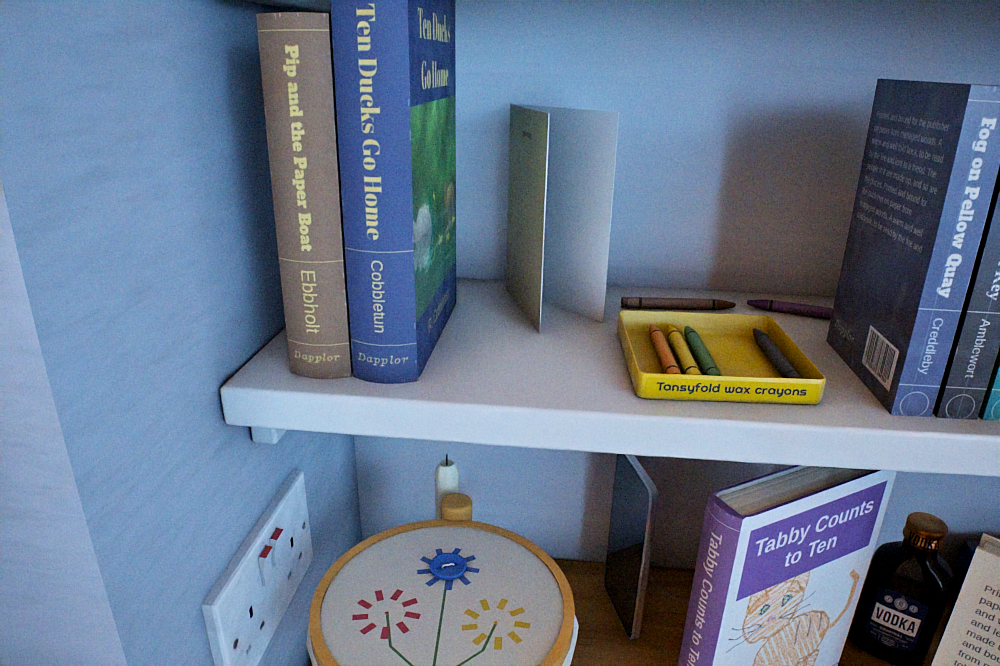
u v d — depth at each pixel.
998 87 0.308
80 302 0.278
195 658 0.386
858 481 0.448
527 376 0.417
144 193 0.318
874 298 0.405
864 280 0.420
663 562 0.698
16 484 0.285
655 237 0.574
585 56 0.527
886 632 0.567
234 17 0.391
